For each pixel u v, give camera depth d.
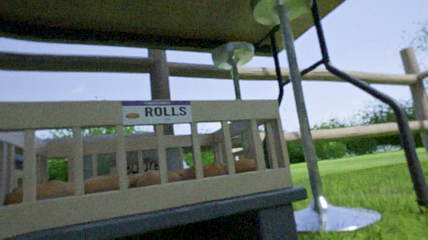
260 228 0.390
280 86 1.030
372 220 0.527
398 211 0.613
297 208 0.772
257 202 0.383
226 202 0.365
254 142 0.421
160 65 1.297
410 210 0.595
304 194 0.417
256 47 1.215
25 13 0.821
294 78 0.678
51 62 1.119
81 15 0.855
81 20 0.881
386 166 2.172
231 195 0.385
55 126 0.316
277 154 0.451
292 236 0.404
